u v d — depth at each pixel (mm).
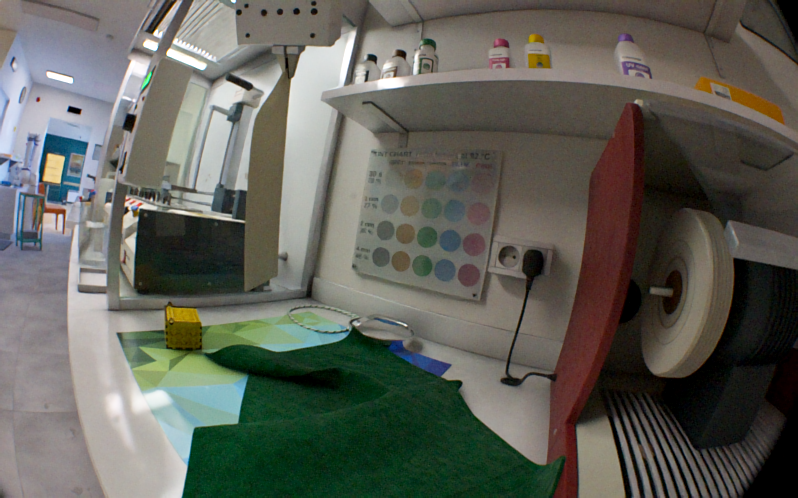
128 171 292
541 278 437
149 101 297
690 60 276
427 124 589
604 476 107
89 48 1857
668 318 149
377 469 187
